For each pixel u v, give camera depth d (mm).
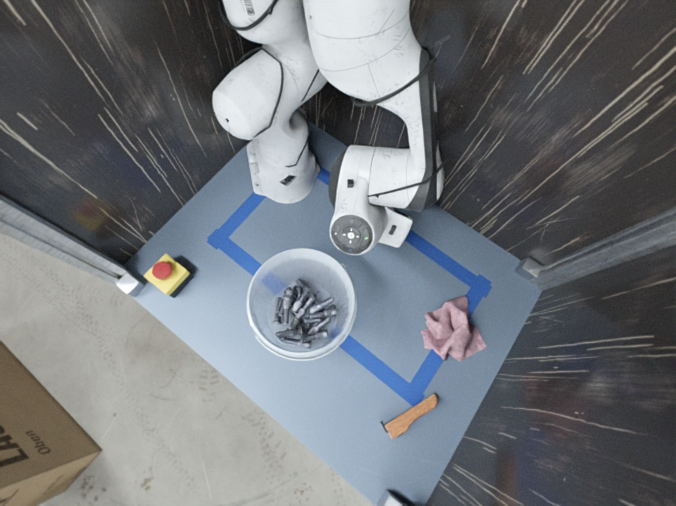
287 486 1478
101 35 485
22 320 1656
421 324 821
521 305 846
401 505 669
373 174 543
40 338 1633
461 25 535
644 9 397
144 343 1645
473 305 841
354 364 785
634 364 470
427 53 401
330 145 975
